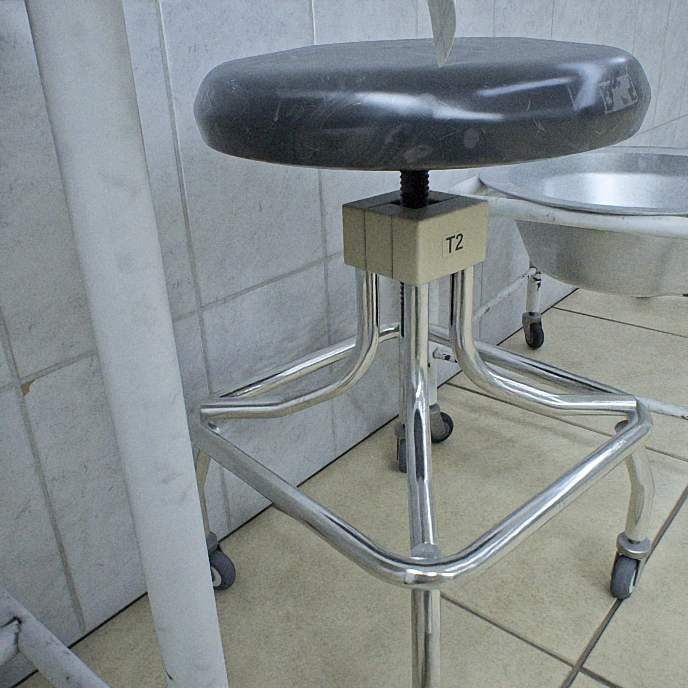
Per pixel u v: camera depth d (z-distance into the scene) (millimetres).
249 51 715
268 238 801
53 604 695
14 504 636
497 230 1225
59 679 383
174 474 224
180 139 677
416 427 597
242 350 812
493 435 1055
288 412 689
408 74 413
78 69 171
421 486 554
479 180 954
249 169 753
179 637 251
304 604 764
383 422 1090
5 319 587
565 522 869
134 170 186
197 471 723
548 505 551
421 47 469
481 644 706
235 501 867
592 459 599
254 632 732
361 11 827
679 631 711
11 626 414
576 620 729
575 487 573
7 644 407
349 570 809
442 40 189
